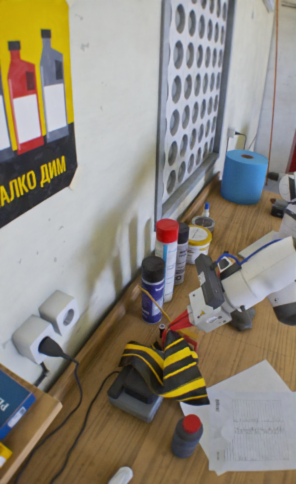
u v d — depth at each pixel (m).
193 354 0.709
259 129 3.813
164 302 0.968
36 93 0.394
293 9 2.764
